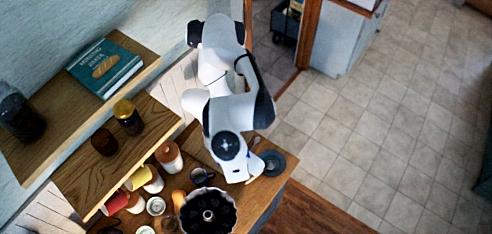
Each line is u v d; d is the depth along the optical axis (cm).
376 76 296.9
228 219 125.5
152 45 102.8
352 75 297.3
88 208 82.1
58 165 89.7
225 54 79.2
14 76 61.7
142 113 103.3
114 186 86.9
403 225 206.0
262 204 130.7
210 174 130.9
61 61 73.0
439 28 352.5
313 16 242.3
